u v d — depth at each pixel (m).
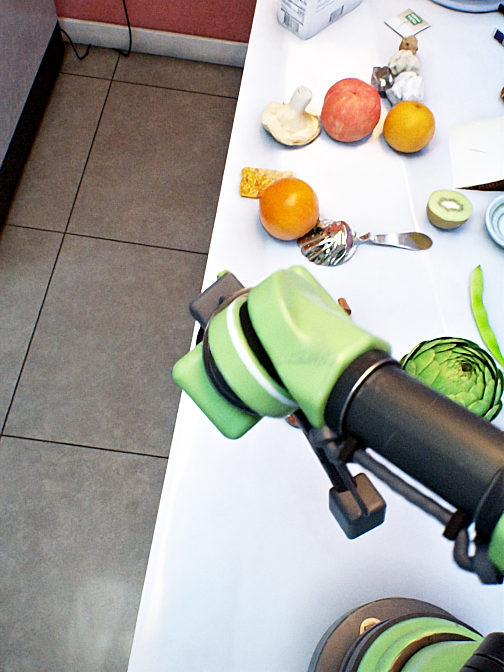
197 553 0.704
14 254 1.860
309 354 0.249
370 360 0.246
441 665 0.470
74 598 1.486
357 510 0.352
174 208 1.963
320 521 0.726
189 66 2.214
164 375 1.730
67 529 1.549
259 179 0.920
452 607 0.697
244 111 0.978
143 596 0.683
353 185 0.931
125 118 2.099
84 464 1.617
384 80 0.972
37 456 1.618
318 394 0.244
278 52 1.034
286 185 0.828
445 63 1.047
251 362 0.262
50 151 2.024
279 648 0.670
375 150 0.961
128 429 1.661
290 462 0.753
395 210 0.917
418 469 0.227
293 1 1.008
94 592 1.494
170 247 1.903
